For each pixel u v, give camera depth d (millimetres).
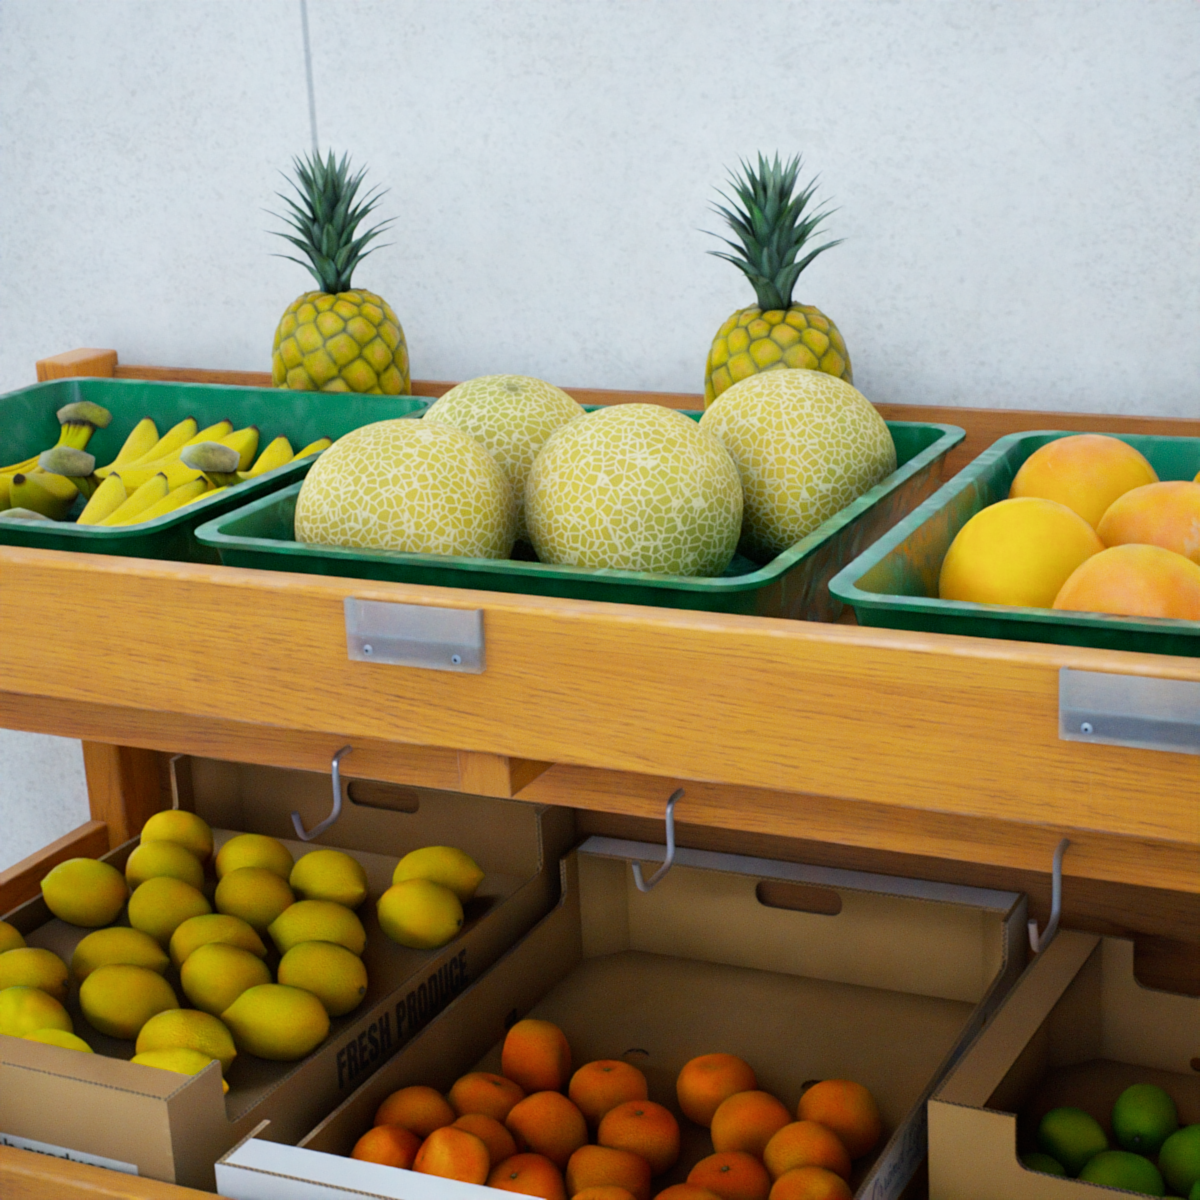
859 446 1572
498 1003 1937
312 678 1413
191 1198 1565
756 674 1278
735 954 2056
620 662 1314
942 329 1868
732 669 1284
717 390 1770
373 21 2015
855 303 1894
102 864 2022
